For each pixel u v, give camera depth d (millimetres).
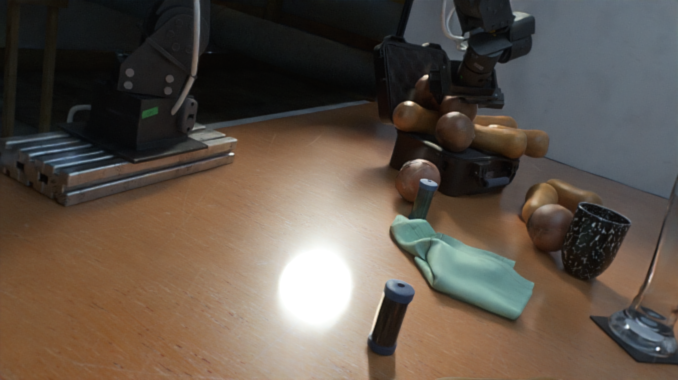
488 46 922
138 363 418
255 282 565
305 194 832
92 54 4755
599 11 1451
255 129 1093
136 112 686
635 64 1434
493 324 608
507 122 1187
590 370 571
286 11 6917
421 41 1670
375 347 502
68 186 605
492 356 548
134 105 685
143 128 697
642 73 1434
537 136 1100
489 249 812
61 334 426
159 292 508
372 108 1610
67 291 477
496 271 697
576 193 1071
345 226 757
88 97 4079
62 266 508
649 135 1453
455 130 988
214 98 5016
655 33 1404
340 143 1156
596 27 1461
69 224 580
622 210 1227
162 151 718
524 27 932
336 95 6689
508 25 911
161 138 734
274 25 2061
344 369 472
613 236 752
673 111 1417
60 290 475
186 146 759
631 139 1477
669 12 1383
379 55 1062
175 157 747
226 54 6395
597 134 1504
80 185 627
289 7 6879
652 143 1452
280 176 877
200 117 4331
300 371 455
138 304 484
